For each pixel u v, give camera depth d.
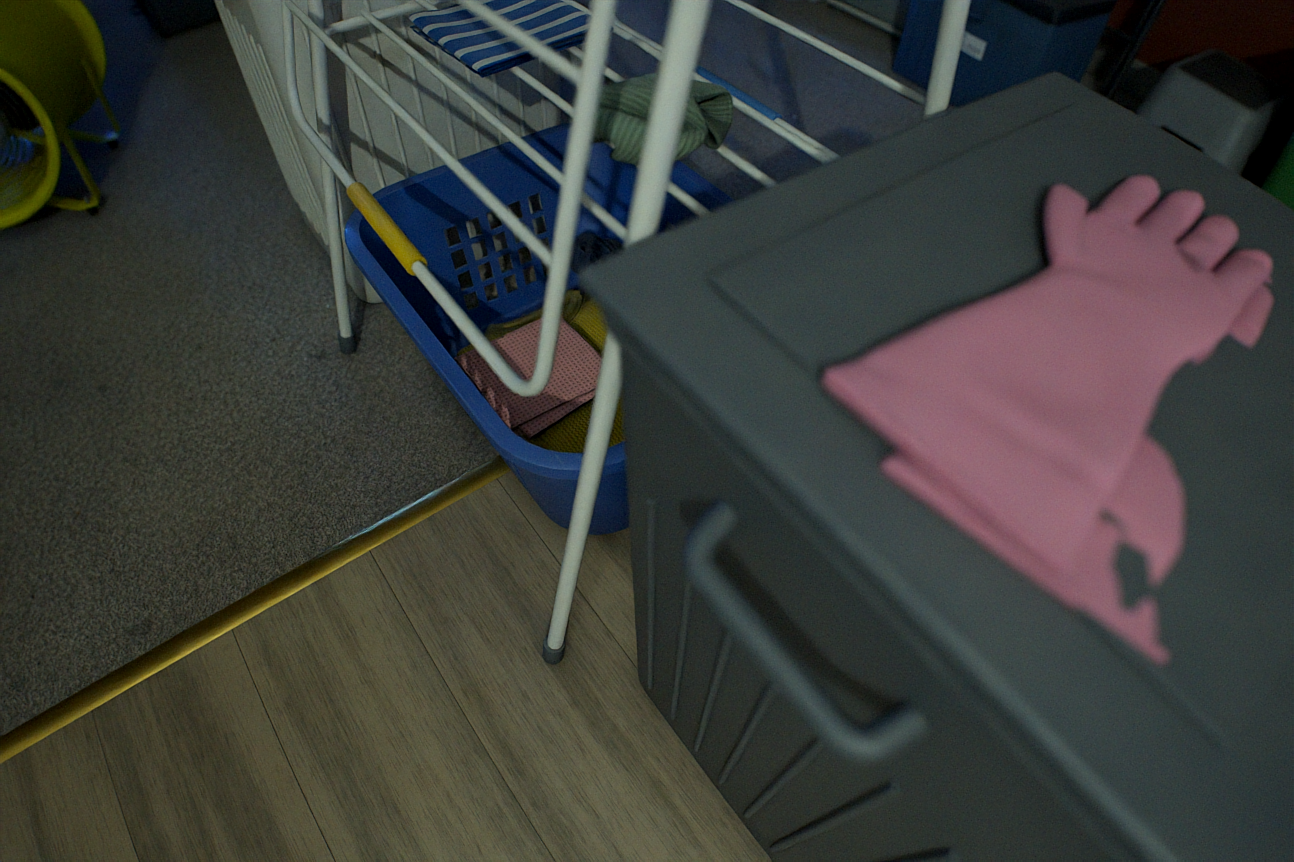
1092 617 0.228
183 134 1.423
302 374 1.018
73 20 1.211
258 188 1.300
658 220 0.398
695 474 0.345
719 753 0.608
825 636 0.313
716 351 0.301
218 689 0.737
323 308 1.104
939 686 0.253
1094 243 0.339
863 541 0.248
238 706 0.728
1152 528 0.248
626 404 0.380
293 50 0.699
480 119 0.998
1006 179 0.388
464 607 0.813
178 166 1.346
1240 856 0.183
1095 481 0.250
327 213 0.879
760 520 0.310
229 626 0.780
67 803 0.647
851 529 0.251
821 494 0.259
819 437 0.275
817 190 0.378
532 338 0.919
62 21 1.171
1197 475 0.266
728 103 0.596
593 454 0.532
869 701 0.308
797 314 0.312
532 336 0.921
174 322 1.076
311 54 0.739
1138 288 0.317
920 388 0.272
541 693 0.757
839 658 0.312
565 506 0.779
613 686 0.765
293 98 0.727
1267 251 0.366
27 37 1.054
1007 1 1.360
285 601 0.805
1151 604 0.231
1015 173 0.393
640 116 0.553
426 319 0.993
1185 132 1.374
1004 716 0.218
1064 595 0.234
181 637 0.766
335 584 0.822
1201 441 0.277
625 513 0.822
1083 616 0.232
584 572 0.846
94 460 0.910
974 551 0.247
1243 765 0.200
